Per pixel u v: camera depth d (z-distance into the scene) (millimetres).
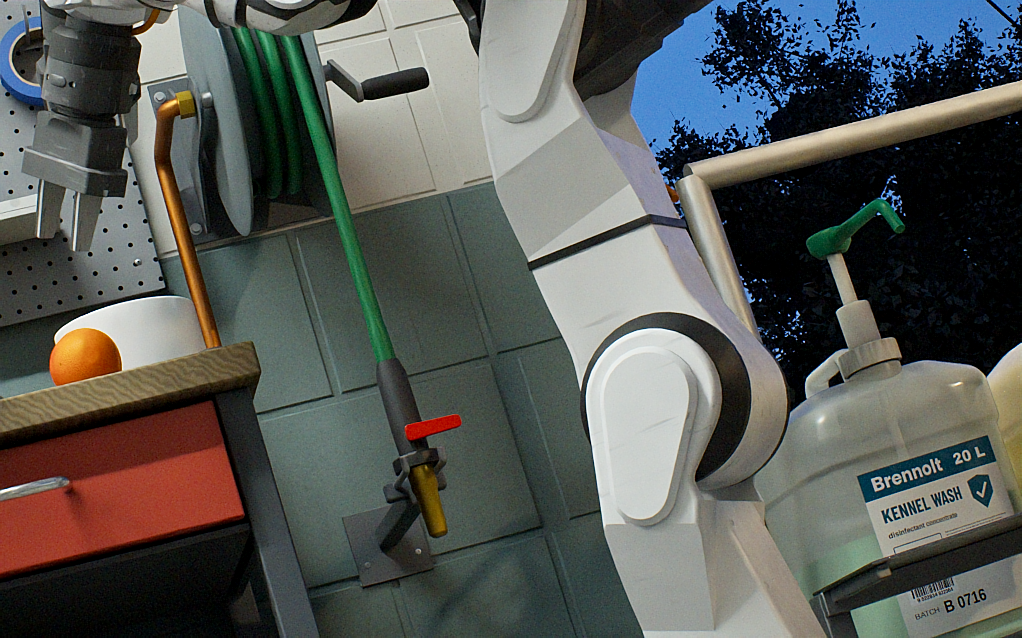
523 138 1885
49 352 2729
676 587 1772
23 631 2405
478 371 2794
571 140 1871
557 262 1884
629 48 1926
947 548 2163
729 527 1781
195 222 2809
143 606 2464
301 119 2587
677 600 1775
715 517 1785
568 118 1871
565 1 1880
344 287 2810
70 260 2750
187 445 2167
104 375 2160
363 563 2683
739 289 2806
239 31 2560
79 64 2136
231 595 2597
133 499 2141
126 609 2451
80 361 2227
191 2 2317
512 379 2799
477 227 2862
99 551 2120
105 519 2130
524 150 1883
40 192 2197
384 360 2436
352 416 2752
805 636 1774
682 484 1761
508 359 2808
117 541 2124
